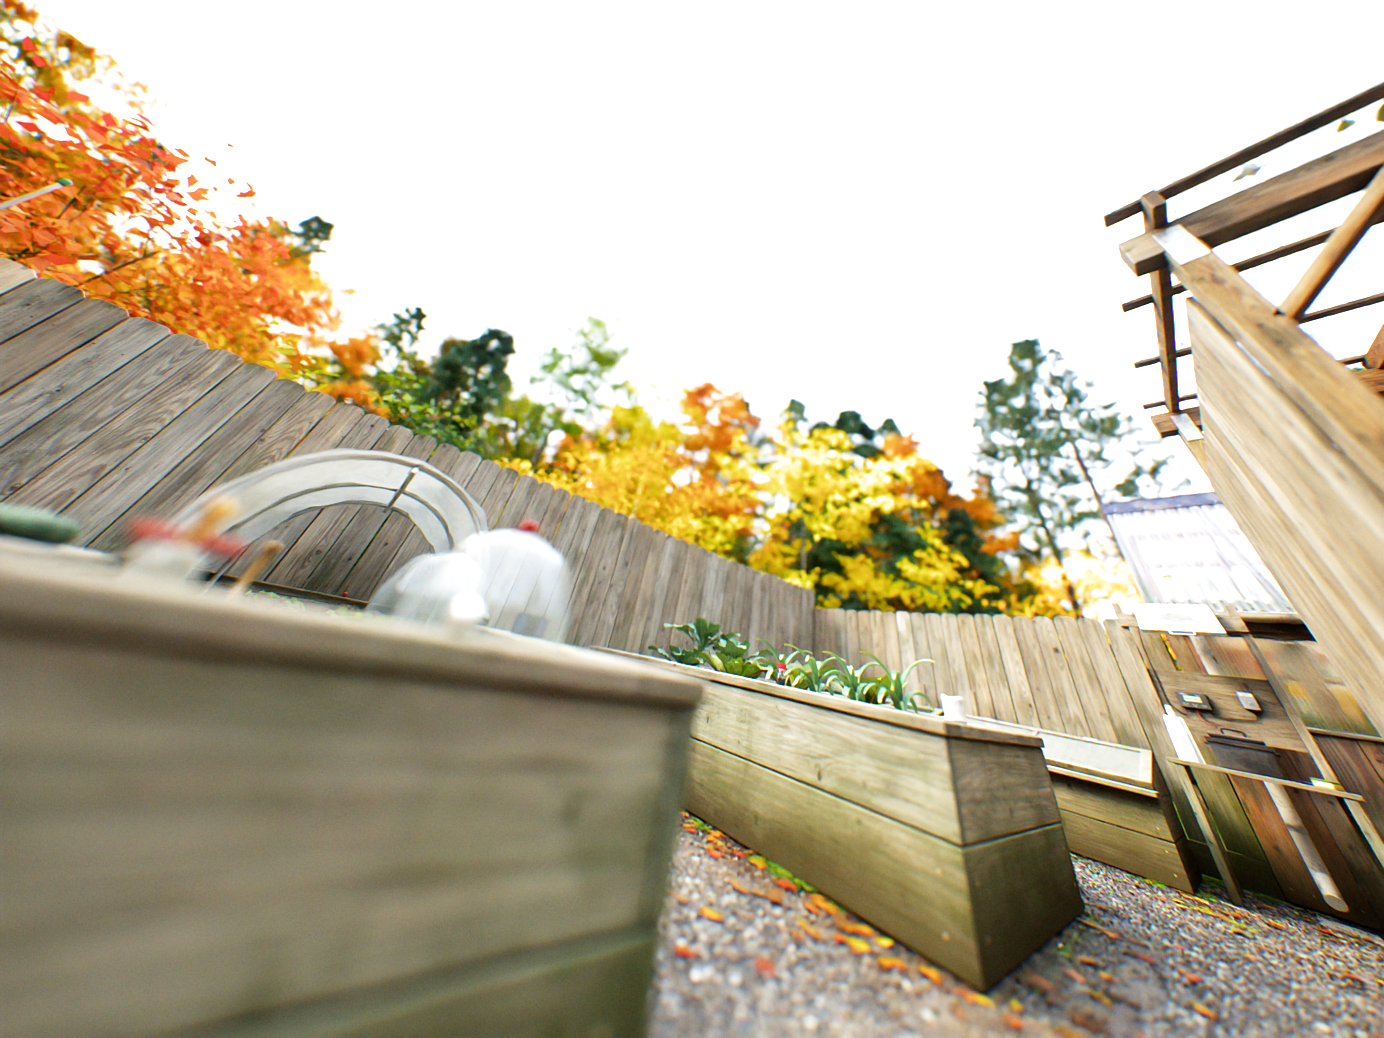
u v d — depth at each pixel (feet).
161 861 0.950
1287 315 3.498
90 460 5.396
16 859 0.843
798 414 117.675
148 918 0.917
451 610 1.657
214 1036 0.937
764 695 5.264
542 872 1.421
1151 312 6.294
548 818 1.486
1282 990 3.778
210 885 0.982
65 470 5.239
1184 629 7.529
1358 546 3.375
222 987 0.948
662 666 6.871
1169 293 5.473
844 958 2.972
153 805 0.967
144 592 1.040
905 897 3.379
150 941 0.909
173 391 6.112
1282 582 5.869
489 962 1.260
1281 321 3.506
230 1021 0.941
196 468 6.007
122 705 0.984
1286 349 3.396
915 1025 2.477
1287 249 5.072
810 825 4.139
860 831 3.820
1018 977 3.124
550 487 9.720
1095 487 58.411
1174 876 6.063
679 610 11.055
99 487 5.369
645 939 1.559
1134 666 8.837
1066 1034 2.624
